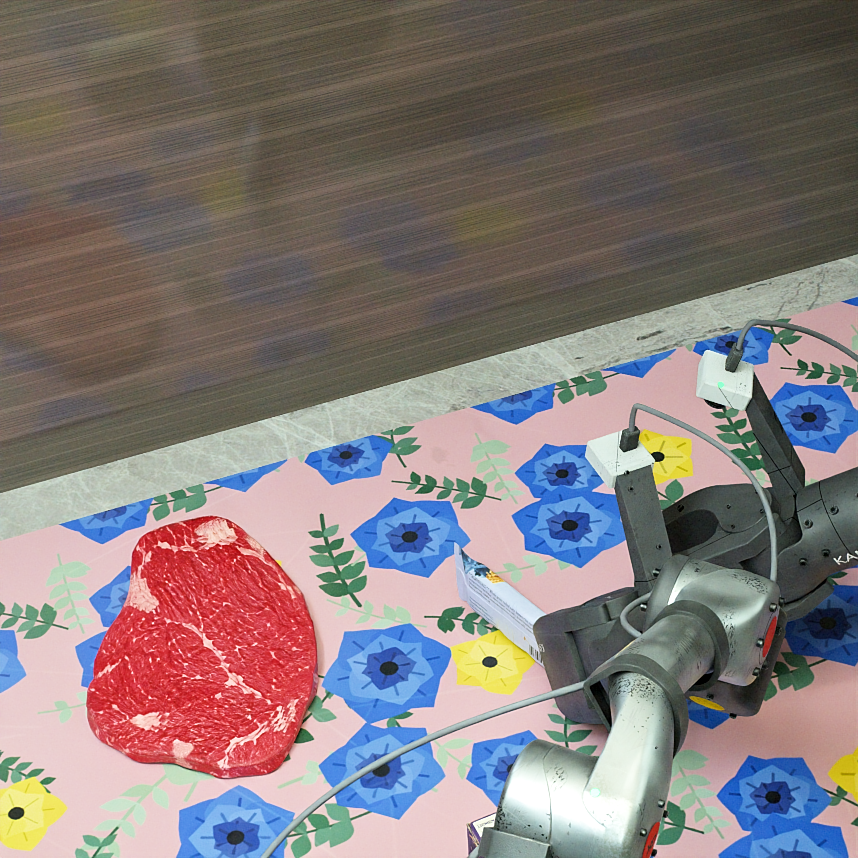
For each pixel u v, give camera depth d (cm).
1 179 156.0
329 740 152.9
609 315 189.2
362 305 177.3
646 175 180.1
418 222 173.8
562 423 178.9
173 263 167.0
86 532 170.8
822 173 188.0
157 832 147.0
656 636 111.8
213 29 154.7
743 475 173.1
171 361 173.3
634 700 105.6
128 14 151.3
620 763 102.9
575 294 185.9
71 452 175.4
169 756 150.6
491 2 162.6
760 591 120.5
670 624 114.4
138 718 152.8
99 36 151.5
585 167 176.9
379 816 147.3
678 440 176.7
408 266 176.5
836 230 193.3
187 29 153.9
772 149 183.8
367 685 156.8
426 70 164.4
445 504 171.7
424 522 170.2
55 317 165.9
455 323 182.6
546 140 173.5
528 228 178.9
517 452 176.3
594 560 166.1
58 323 166.4
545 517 170.1
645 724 104.5
